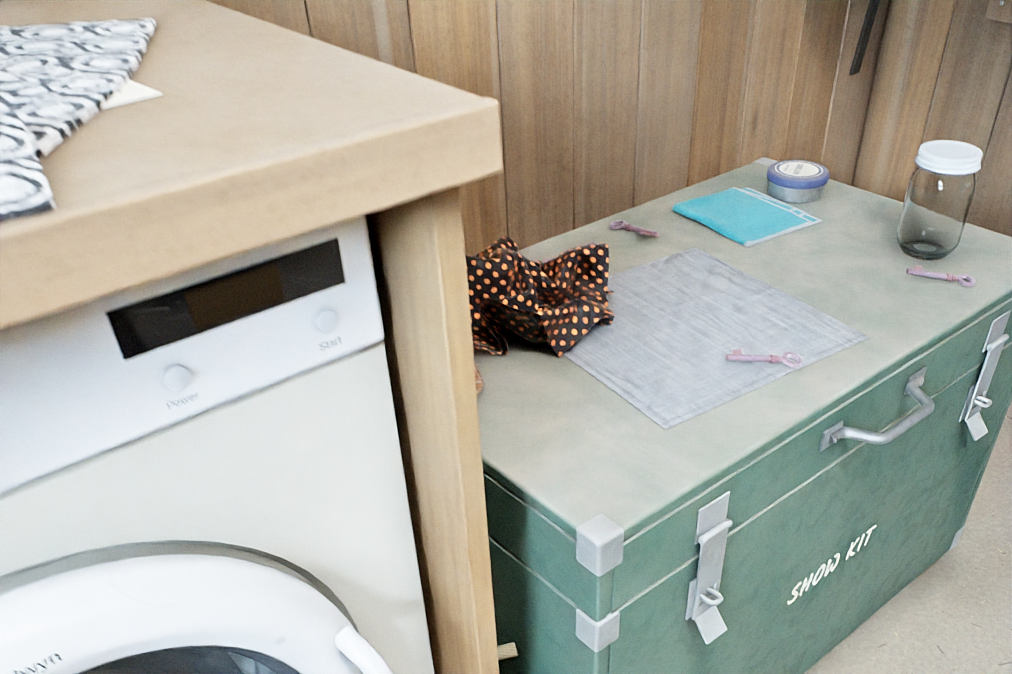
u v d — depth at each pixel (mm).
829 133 1883
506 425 887
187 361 549
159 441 567
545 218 1472
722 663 1064
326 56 579
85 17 677
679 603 908
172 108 498
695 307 1066
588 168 1481
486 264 976
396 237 593
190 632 598
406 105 496
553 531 803
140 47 583
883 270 1136
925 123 1852
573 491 806
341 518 703
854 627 1342
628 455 846
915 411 975
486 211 1384
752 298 1081
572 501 796
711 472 826
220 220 428
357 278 601
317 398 632
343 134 462
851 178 2024
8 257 376
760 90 1671
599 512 784
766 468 890
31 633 529
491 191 1372
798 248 1190
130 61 557
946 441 1209
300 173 443
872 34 1815
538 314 921
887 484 1139
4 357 479
